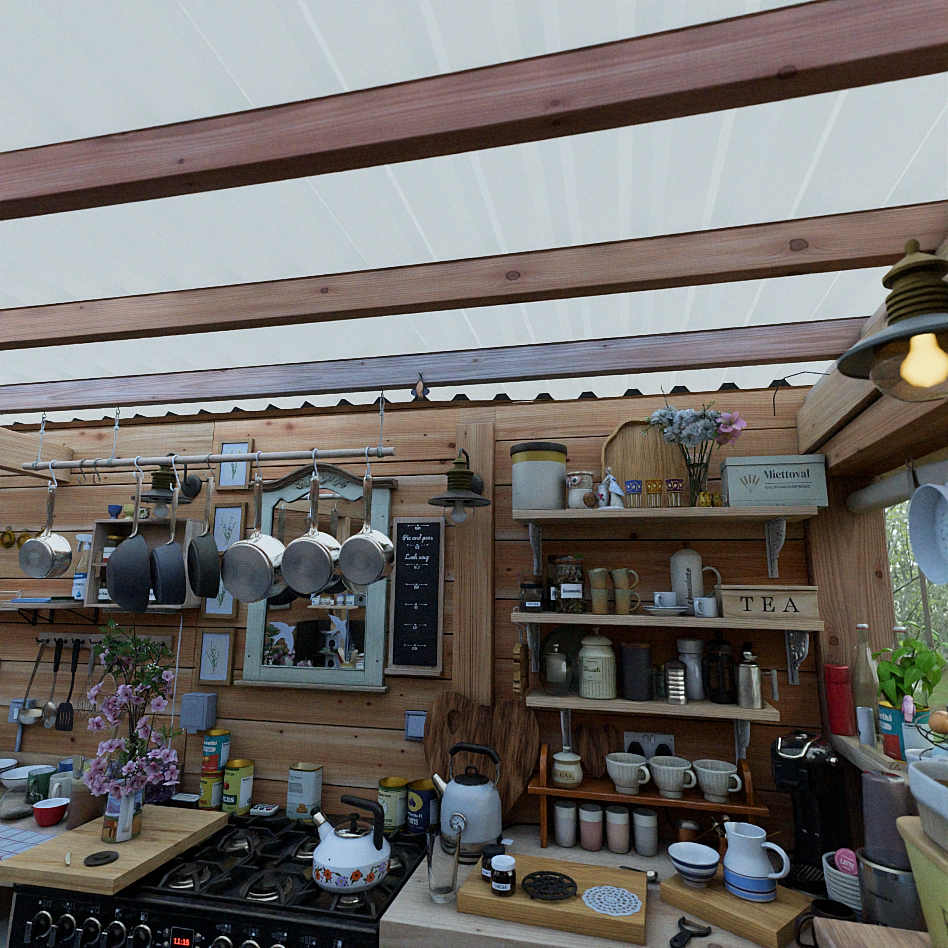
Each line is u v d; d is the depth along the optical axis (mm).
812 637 1853
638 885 1477
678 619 1744
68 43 872
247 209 1170
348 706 2147
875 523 1818
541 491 1915
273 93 908
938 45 713
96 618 2436
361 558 1715
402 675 2120
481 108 838
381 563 1700
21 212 1047
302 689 2196
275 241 1320
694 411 1863
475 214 1215
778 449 1963
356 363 1825
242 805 2068
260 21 810
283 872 1610
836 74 750
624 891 1447
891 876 1214
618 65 801
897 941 919
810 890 1503
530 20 821
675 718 1917
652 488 1841
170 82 896
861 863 1263
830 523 1845
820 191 1135
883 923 1211
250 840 1800
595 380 1995
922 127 950
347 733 2130
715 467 1998
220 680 2254
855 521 1831
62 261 1390
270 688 2225
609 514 1837
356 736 2121
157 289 1473
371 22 797
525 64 834
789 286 1419
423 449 2244
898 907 1203
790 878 1537
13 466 2353
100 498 2537
